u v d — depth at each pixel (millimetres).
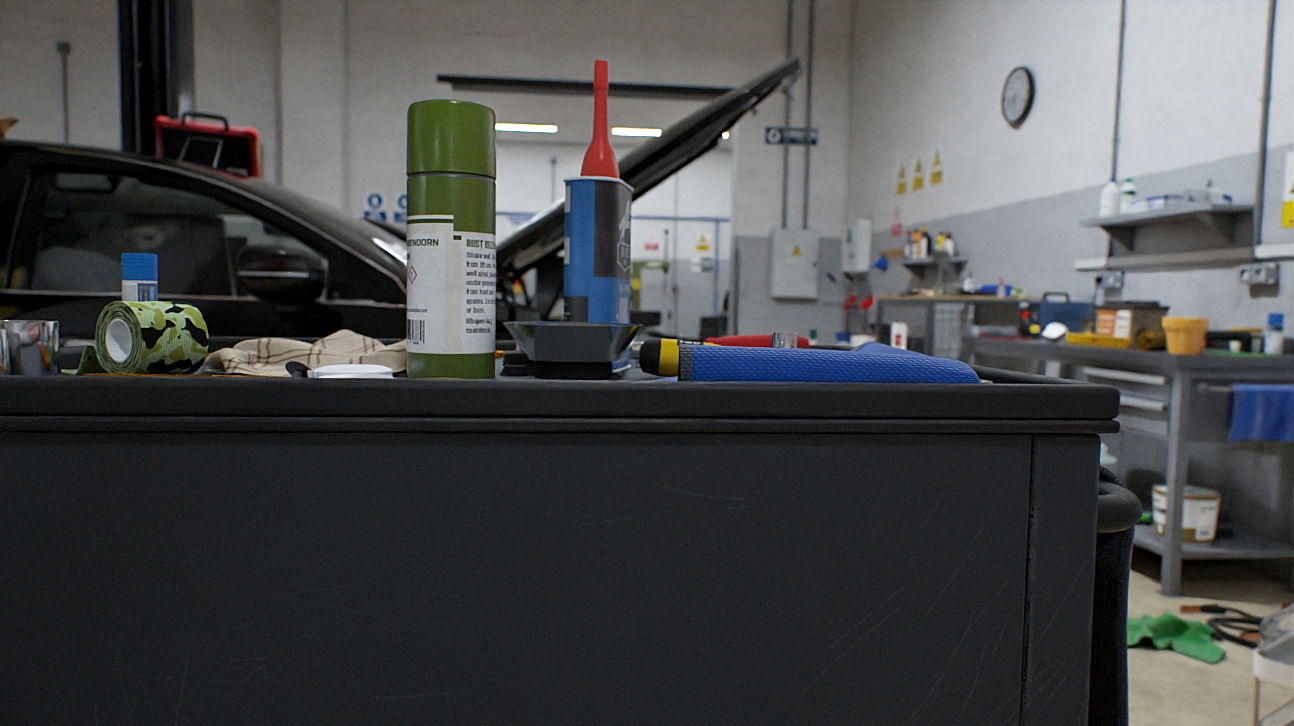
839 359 523
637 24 7912
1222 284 3610
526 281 12359
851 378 517
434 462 482
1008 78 5245
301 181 7496
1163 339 3283
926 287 6447
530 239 2438
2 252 2265
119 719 474
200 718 478
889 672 517
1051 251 4840
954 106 6034
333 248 2372
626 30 7905
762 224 8147
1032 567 522
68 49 7428
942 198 6200
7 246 2272
